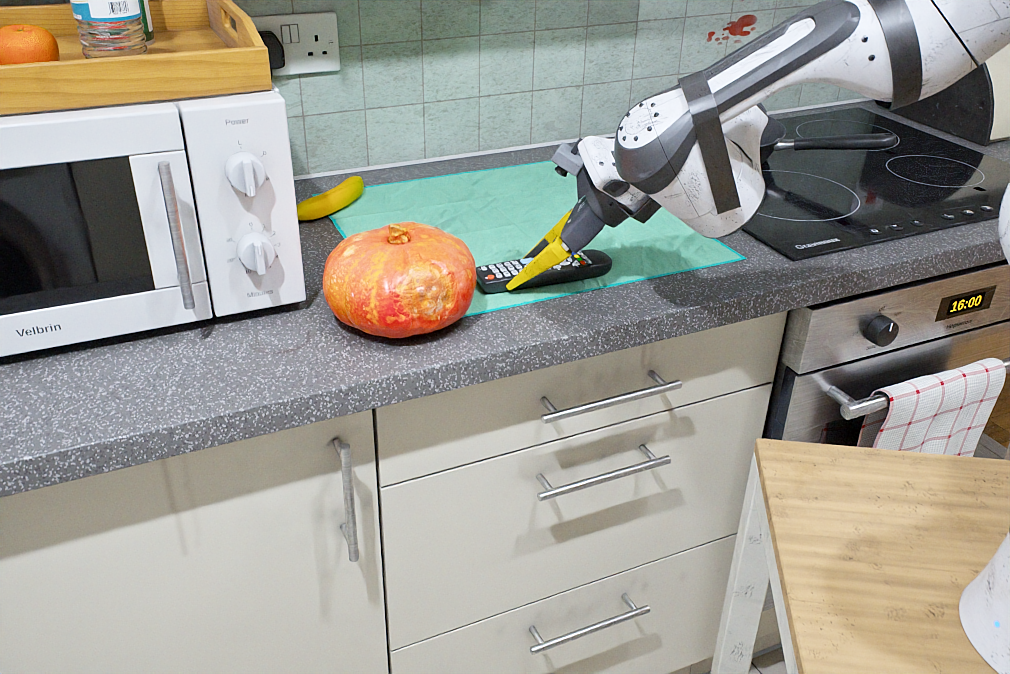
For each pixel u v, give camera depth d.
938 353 1.407
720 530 1.458
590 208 1.090
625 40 1.620
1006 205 0.574
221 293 1.053
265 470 1.032
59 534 0.961
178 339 1.050
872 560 0.780
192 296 0.995
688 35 1.670
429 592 1.241
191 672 1.128
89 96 0.924
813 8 0.861
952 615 0.731
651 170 0.908
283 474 1.045
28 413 0.923
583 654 1.460
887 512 0.833
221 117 0.960
